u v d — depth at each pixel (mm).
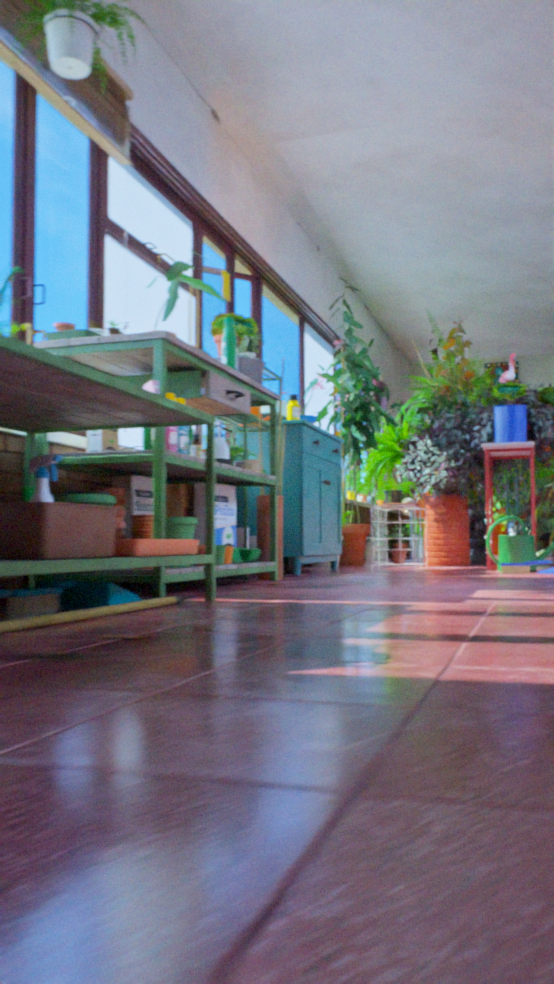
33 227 3035
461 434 5683
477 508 6225
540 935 358
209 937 357
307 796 556
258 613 2007
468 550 5915
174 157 4006
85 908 386
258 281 5538
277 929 365
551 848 460
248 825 499
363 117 4805
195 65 4197
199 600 2474
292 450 4457
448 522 5855
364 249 6966
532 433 5607
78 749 686
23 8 2743
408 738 720
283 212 5749
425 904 389
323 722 786
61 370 1693
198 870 431
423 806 534
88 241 3452
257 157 5161
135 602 2089
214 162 4512
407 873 426
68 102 2992
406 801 544
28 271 2986
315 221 6333
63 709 851
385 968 331
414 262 7294
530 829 490
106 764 639
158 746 695
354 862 441
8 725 777
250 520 4509
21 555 1672
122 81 3381
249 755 664
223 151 4648
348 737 724
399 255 7115
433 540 5896
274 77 4389
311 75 4371
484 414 5441
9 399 2080
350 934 360
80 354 2733
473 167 5451
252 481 3463
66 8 2550
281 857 448
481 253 7073
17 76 2978
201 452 3032
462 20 3915
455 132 4984
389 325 9405
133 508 3098
